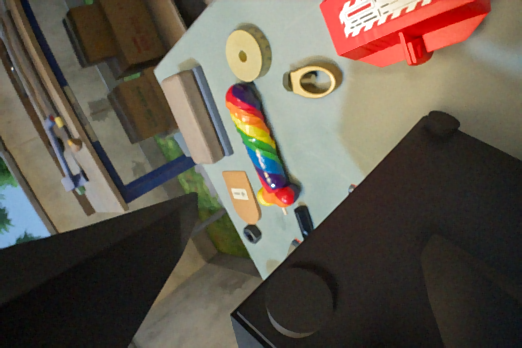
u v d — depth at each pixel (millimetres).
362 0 159
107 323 56
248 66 288
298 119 299
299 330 85
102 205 1200
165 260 76
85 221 2104
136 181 1556
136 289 65
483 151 179
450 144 181
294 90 262
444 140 184
